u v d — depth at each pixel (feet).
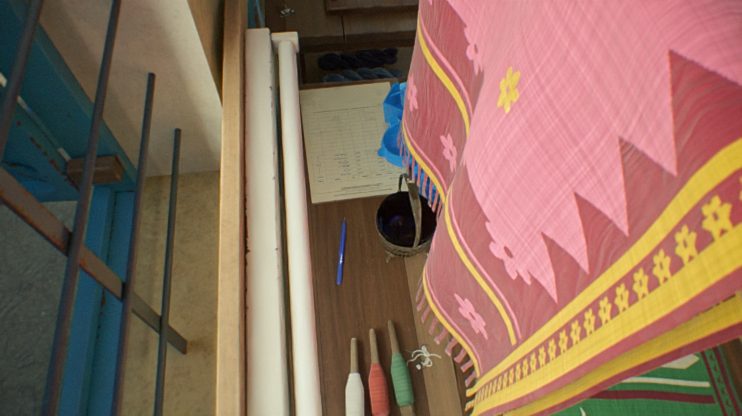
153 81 2.207
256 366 1.721
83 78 2.202
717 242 0.582
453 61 1.742
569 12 0.861
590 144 0.874
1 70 1.986
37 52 1.934
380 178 3.523
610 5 0.751
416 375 2.922
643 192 0.747
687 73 0.617
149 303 2.533
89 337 2.353
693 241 0.627
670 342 1.005
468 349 1.925
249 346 1.752
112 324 2.450
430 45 1.855
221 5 2.715
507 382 1.425
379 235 3.078
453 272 1.676
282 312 1.883
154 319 2.035
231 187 1.958
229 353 1.658
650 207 0.731
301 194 2.108
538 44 0.968
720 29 0.603
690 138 0.615
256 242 1.941
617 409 2.867
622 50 0.743
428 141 2.180
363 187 3.483
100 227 2.614
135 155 2.705
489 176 1.190
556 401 1.525
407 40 4.844
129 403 2.307
